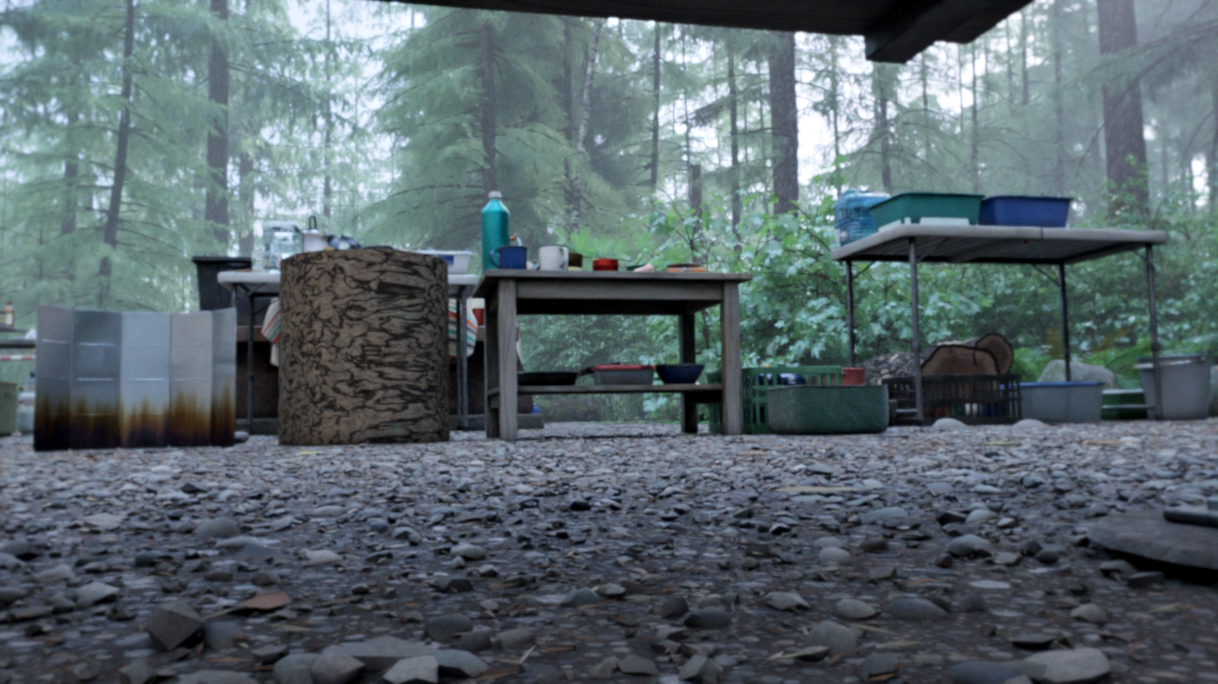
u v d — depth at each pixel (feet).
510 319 8.559
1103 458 3.558
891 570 1.196
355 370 8.166
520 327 51.803
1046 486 2.441
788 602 1.017
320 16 151.290
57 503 2.450
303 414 8.245
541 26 71.247
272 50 91.735
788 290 29.520
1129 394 14.015
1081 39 82.328
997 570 1.227
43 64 68.751
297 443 8.269
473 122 68.599
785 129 57.200
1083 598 1.008
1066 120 84.635
